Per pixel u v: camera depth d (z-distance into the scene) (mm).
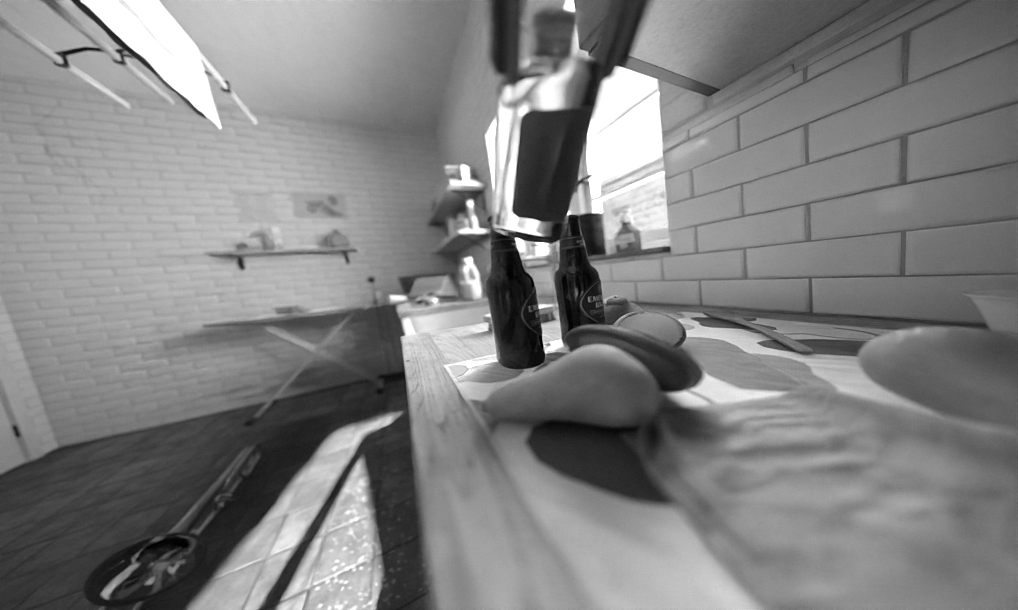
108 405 1554
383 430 1351
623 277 696
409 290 1947
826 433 133
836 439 129
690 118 493
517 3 108
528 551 94
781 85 375
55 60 801
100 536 867
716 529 92
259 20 1219
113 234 1538
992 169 258
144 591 649
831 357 230
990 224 264
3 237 1381
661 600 76
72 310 1485
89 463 1299
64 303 1472
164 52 662
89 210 1499
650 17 298
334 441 1291
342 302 2034
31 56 1287
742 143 425
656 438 141
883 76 302
